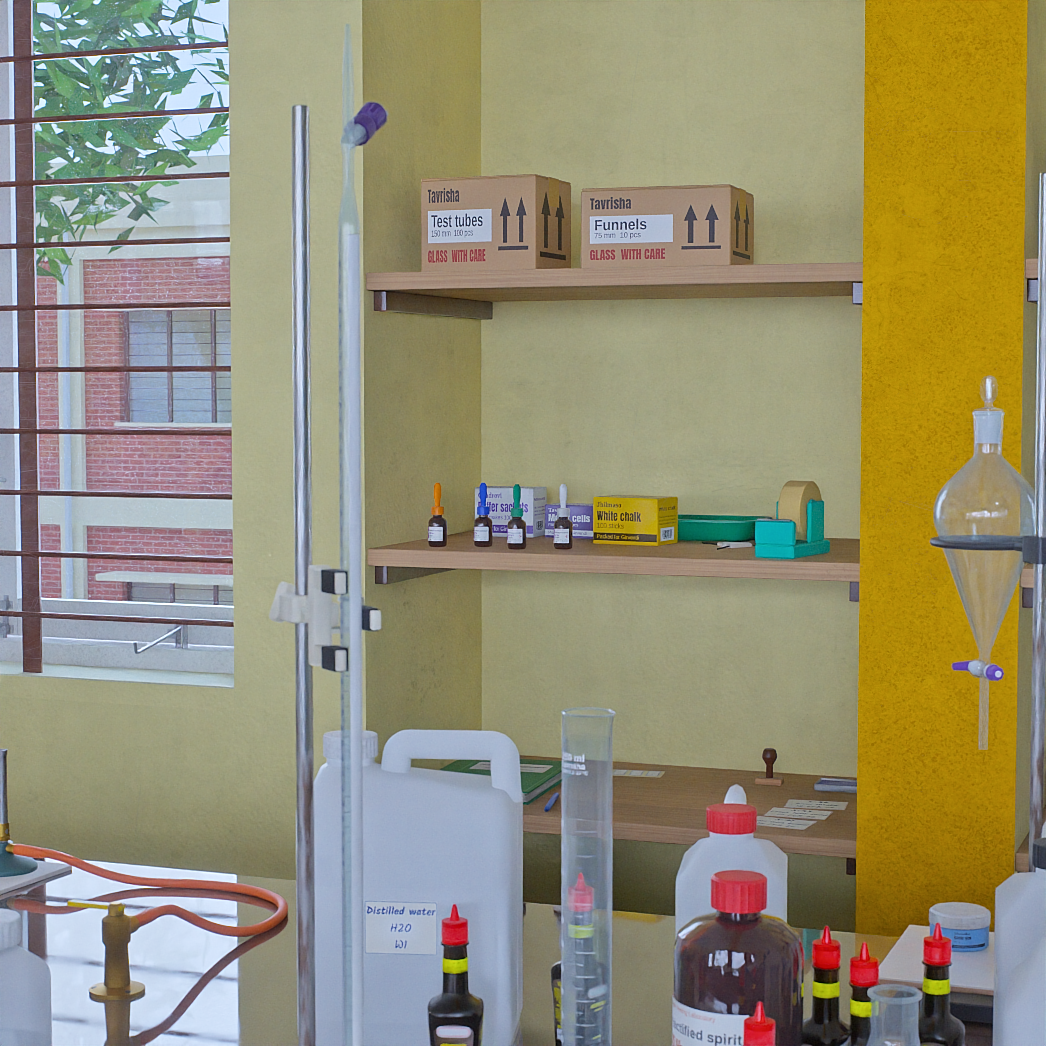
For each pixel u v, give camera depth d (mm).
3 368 3879
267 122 3633
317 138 3600
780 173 3870
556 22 4008
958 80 3203
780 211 3875
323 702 3666
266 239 3648
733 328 3921
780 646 3928
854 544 3717
